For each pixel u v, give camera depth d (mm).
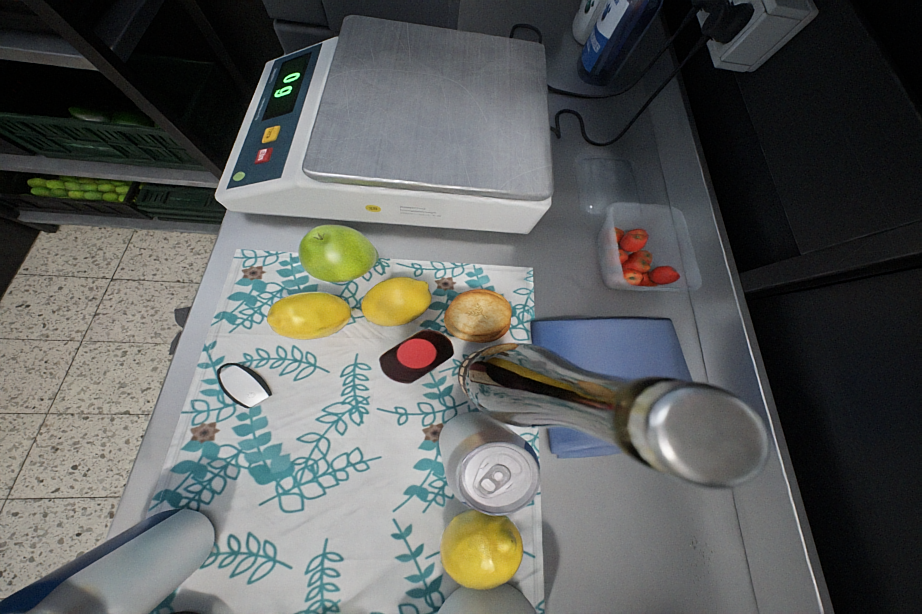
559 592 282
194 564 235
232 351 315
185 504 269
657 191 463
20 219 1080
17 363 1033
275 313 269
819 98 295
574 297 386
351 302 347
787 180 316
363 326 340
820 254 284
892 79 248
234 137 867
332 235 296
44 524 908
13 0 445
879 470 254
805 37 312
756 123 353
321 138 282
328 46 358
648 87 529
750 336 330
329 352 326
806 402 306
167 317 1139
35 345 1057
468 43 352
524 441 226
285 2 356
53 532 904
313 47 367
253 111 360
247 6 684
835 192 277
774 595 285
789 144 317
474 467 208
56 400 1012
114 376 1055
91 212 1080
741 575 305
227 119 889
